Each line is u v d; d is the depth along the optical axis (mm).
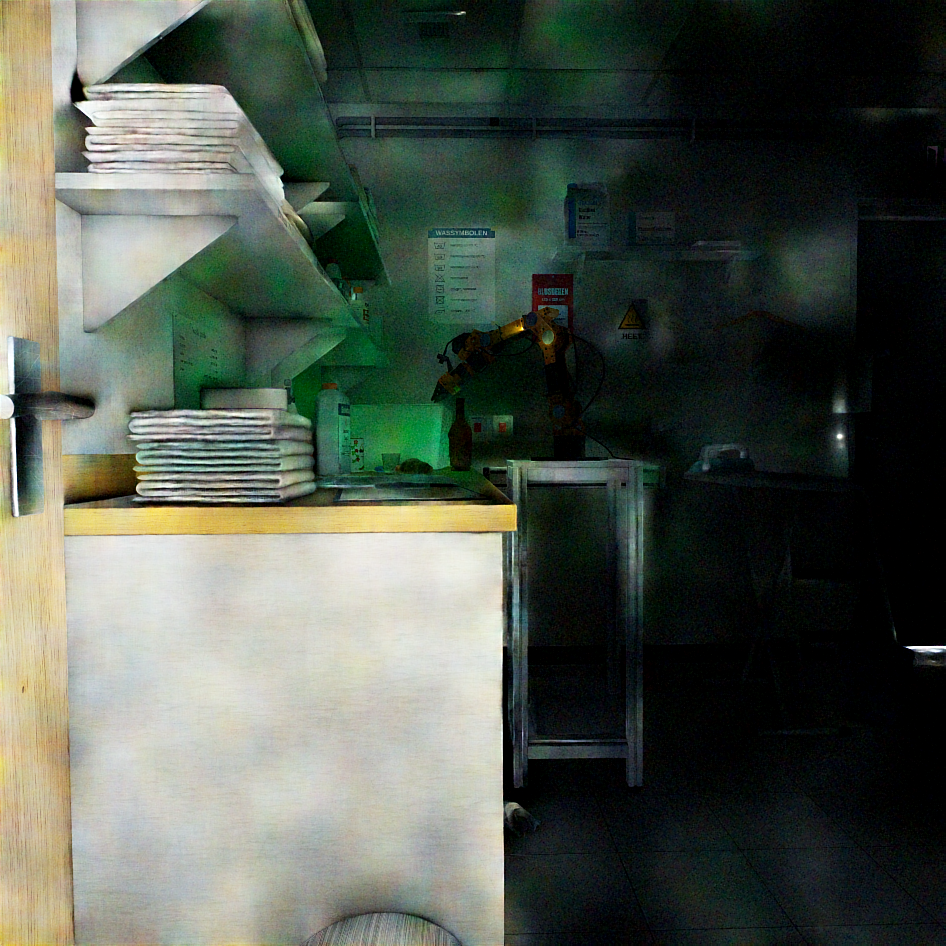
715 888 1700
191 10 1135
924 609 3698
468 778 1024
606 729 2218
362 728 1017
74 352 1120
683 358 3416
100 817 1010
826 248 3424
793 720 2740
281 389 1571
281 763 1016
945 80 3160
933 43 2879
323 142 1770
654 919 1590
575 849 1869
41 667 674
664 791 2181
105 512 996
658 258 3359
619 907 1632
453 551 1013
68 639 1001
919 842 1892
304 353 2323
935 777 2262
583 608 3448
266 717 1013
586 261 3392
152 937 1018
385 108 3340
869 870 1768
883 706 2663
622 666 3301
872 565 3682
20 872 640
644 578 3452
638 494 2134
